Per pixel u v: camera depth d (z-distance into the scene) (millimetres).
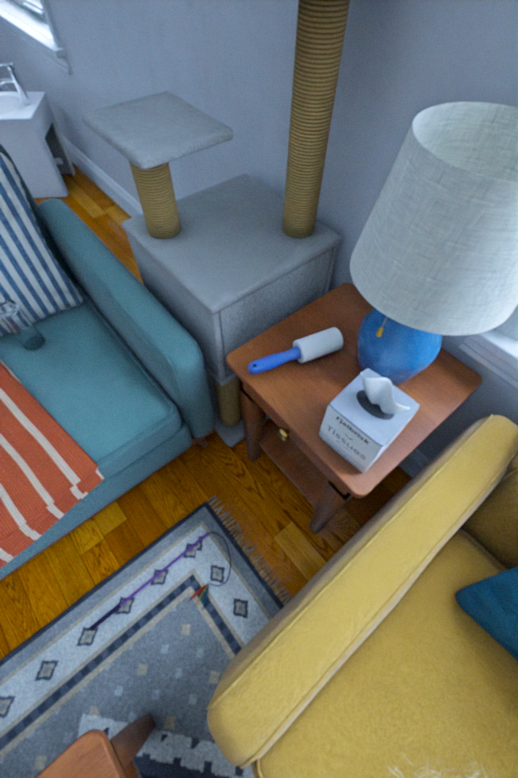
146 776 847
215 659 971
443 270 454
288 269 813
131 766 755
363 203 831
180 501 1205
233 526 1162
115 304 897
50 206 1083
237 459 1290
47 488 763
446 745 579
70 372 956
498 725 600
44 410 876
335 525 1173
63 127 2217
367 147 750
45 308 1028
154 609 1030
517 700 615
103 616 1008
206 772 853
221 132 667
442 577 712
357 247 575
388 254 493
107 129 659
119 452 859
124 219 2071
